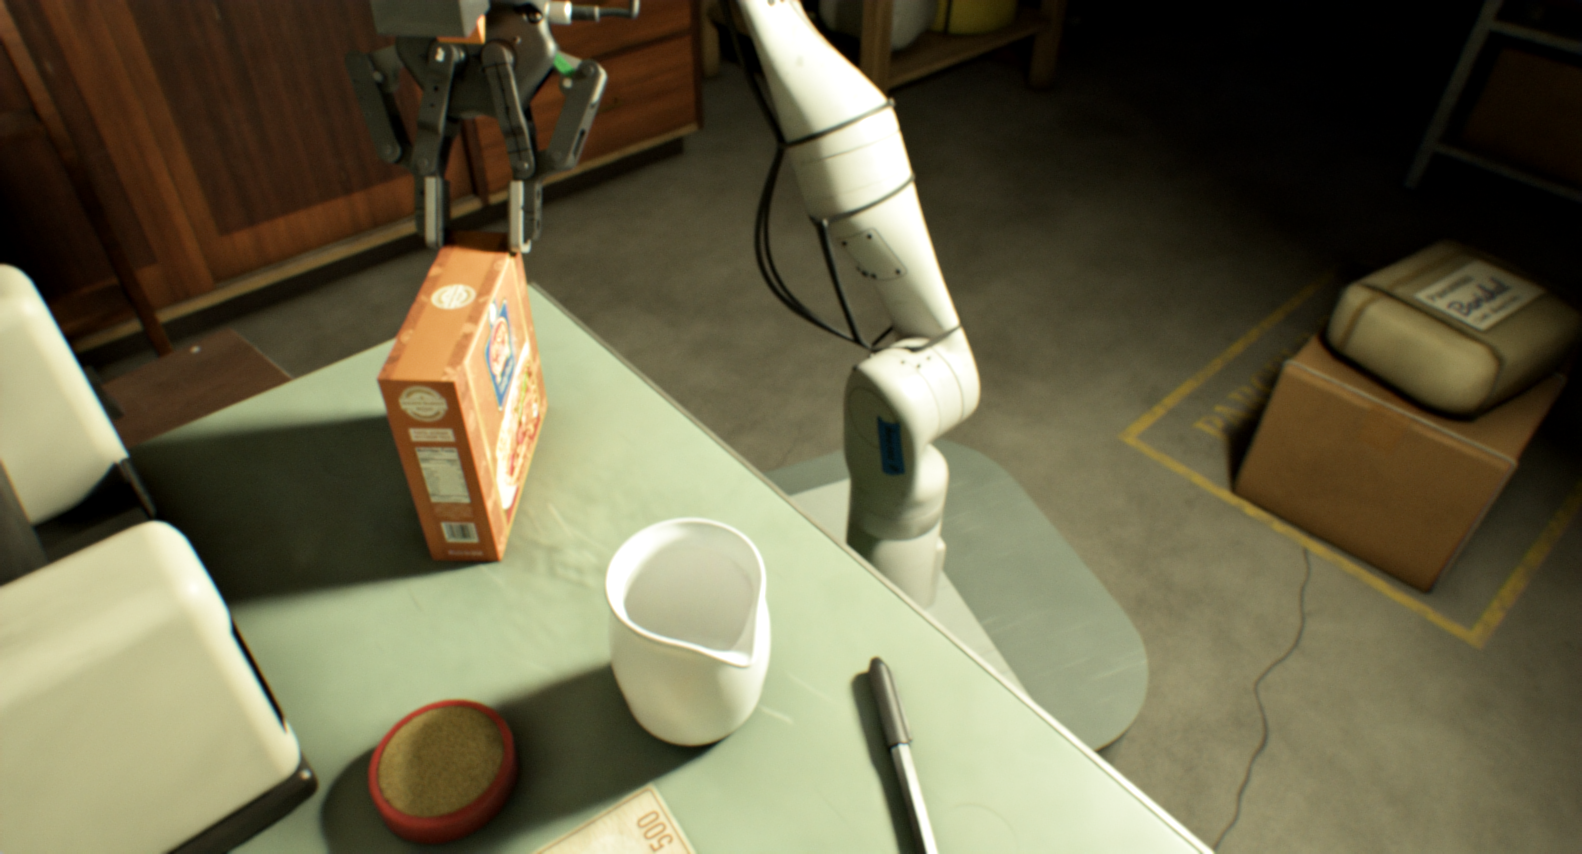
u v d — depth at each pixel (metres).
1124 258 2.187
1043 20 2.702
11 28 1.320
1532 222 2.312
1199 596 1.504
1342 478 1.511
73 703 0.348
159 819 0.399
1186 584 1.520
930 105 2.745
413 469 0.517
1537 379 1.439
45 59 1.547
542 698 0.497
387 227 2.069
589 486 0.606
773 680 0.506
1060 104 2.756
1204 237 2.253
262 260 1.940
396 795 0.441
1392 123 2.685
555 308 0.741
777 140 0.876
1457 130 2.390
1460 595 1.509
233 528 0.579
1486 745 1.324
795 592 0.547
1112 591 1.509
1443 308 1.403
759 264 0.922
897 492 0.934
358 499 0.596
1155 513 1.628
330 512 0.588
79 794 0.368
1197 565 1.548
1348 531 1.546
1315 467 1.533
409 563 0.560
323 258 1.993
